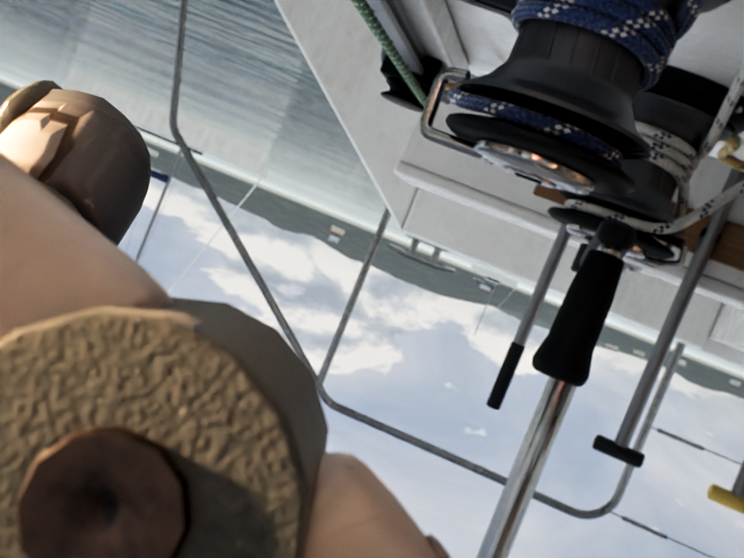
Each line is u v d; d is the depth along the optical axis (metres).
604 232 0.715
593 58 0.589
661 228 0.914
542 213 2.032
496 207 2.050
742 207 1.964
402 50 1.004
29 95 0.091
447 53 1.062
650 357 1.948
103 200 0.085
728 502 1.909
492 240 2.947
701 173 1.979
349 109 3.020
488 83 0.591
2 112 0.091
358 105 3.016
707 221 1.961
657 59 0.598
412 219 2.991
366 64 3.014
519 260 2.931
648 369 1.943
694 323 2.841
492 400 1.976
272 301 3.110
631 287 2.873
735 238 1.951
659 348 1.939
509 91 0.581
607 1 0.578
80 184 0.083
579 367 0.709
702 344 2.837
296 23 3.043
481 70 1.222
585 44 0.589
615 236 0.712
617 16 0.580
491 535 2.084
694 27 0.770
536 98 0.573
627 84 0.601
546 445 2.068
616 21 0.580
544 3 0.592
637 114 0.932
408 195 2.994
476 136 0.621
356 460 0.050
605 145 0.591
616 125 0.575
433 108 0.662
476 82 0.600
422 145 2.082
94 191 0.084
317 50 3.034
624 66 0.596
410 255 3.054
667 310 2.854
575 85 0.584
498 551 2.076
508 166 0.623
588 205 0.938
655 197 0.931
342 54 3.024
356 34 3.019
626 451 1.944
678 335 2.848
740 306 2.027
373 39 3.012
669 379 2.917
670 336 1.936
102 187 0.085
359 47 3.017
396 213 2.998
